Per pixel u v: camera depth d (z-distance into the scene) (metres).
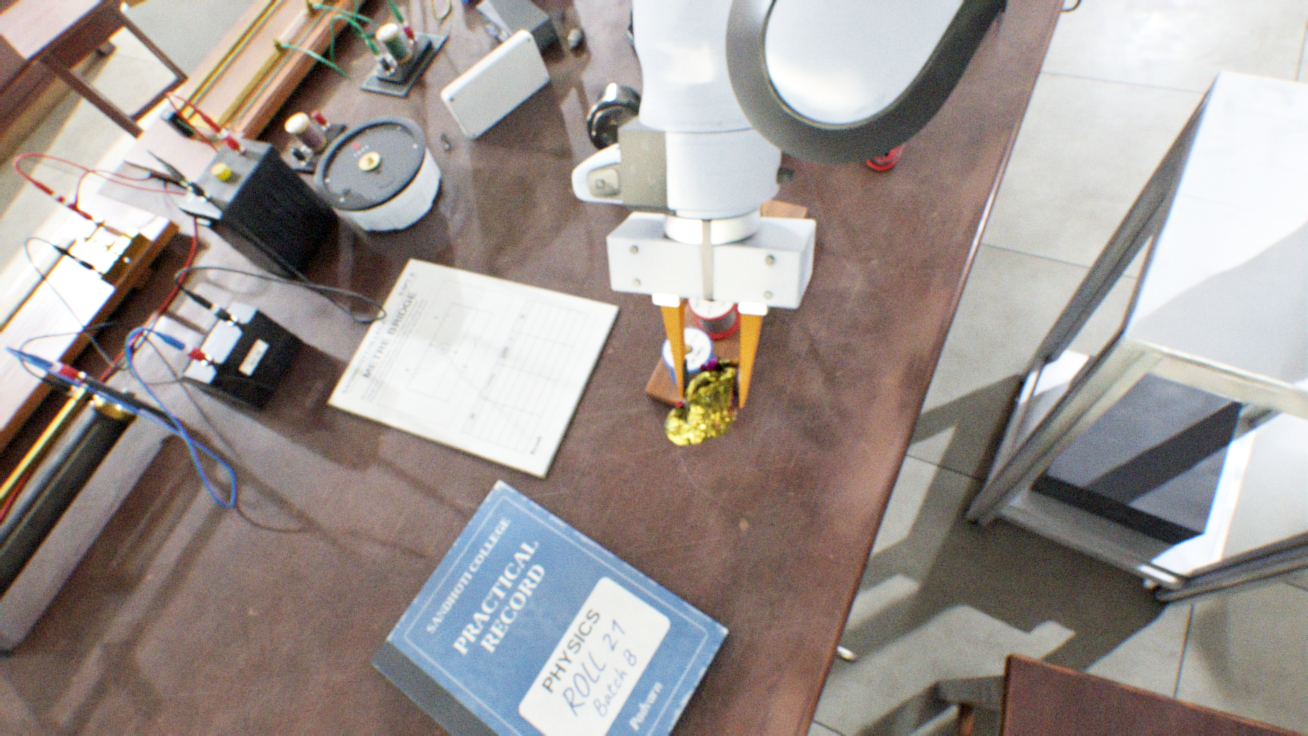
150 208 1.019
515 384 0.746
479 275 0.822
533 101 0.933
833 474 0.633
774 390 0.680
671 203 0.412
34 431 0.881
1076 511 1.249
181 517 0.774
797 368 0.685
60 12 1.907
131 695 0.696
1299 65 1.691
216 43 1.657
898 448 0.630
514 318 0.784
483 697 0.606
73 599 0.760
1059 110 1.789
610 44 0.946
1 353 0.909
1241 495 1.333
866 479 0.624
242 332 0.757
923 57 0.260
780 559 0.612
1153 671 1.248
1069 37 1.879
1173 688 1.231
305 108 1.038
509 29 0.954
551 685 0.597
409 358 0.793
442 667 0.625
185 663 0.697
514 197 0.866
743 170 0.395
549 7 1.010
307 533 0.729
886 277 0.705
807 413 0.663
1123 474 1.165
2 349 0.912
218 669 0.687
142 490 0.802
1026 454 1.020
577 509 0.674
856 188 0.758
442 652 0.631
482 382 0.757
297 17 1.088
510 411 0.734
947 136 0.761
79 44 1.926
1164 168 0.889
